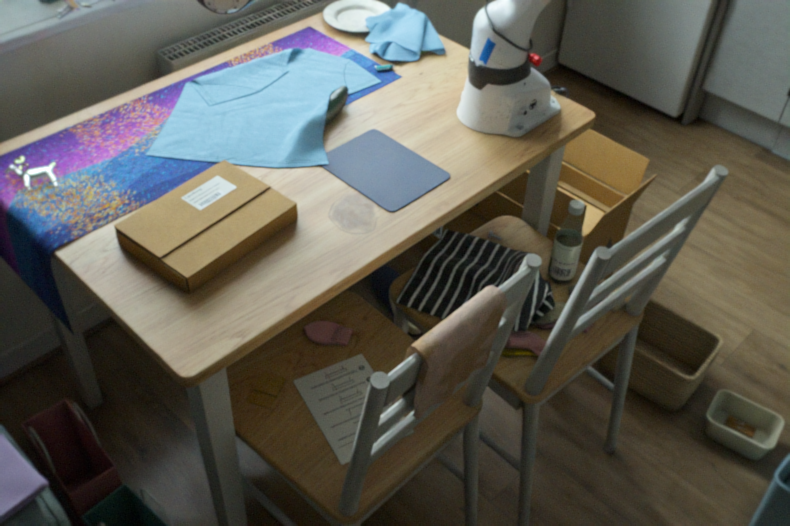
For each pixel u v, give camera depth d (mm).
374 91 1807
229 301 1335
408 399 1229
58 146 1624
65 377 2148
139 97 1760
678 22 2857
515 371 1620
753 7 2717
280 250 1426
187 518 1868
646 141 3006
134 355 2208
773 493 1757
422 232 1486
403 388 1141
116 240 1433
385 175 1585
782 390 2187
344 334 1662
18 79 1759
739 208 2739
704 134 3050
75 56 1826
